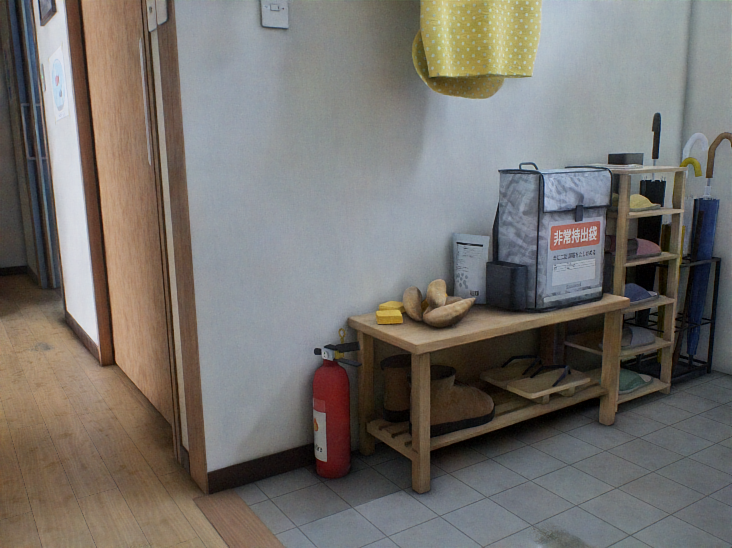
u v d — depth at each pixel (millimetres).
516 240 1968
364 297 1984
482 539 1579
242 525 1649
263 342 1825
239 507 1732
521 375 2179
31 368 2882
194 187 1654
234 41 1651
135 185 2255
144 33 1761
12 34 4227
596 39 2348
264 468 1880
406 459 1987
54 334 3411
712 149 2473
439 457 1996
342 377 1840
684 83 2661
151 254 2189
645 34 2486
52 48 3028
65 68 2817
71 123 2855
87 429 2241
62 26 2759
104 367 2878
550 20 2215
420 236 2062
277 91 1733
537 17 1900
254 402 1839
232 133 1685
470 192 2144
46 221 4427
